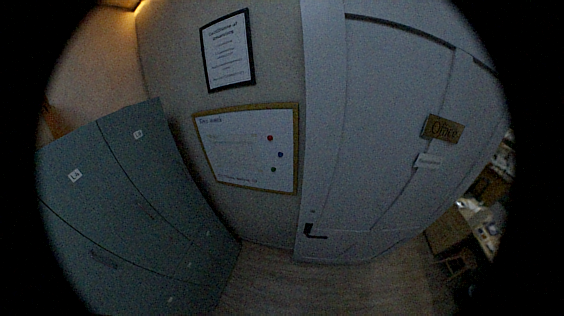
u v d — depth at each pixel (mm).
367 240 631
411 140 263
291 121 477
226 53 367
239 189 837
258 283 1009
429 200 343
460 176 216
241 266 1187
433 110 184
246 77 417
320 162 396
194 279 573
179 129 673
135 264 254
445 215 679
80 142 120
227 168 728
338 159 387
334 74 241
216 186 905
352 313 570
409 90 194
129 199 303
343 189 451
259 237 1325
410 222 460
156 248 384
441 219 726
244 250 1376
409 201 387
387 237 572
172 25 286
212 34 318
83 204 122
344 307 650
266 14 256
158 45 353
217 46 351
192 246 632
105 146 208
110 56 221
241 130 556
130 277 204
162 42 343
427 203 356
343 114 292
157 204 440
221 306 741
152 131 405
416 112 215
